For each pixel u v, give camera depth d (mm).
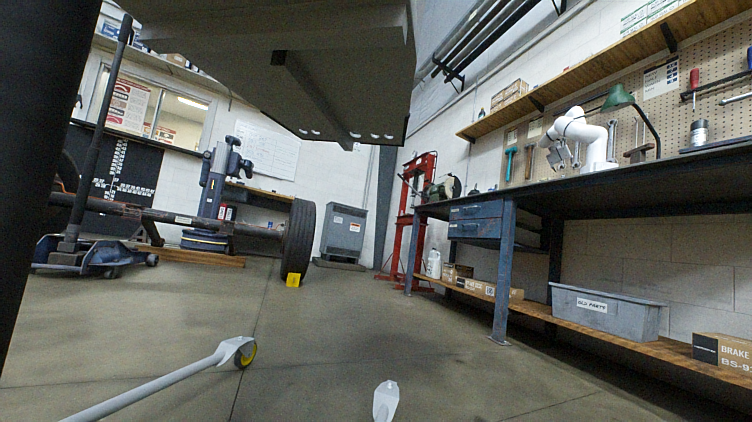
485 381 909
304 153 4174
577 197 1389
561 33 2093
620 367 1354
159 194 3249
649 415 869
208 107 3527
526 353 1312
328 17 328
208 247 2576
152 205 3213
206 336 879
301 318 1243
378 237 4751
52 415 464
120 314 934
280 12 347
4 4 155
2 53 155
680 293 1248
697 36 1342
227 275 1939
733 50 1207
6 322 169
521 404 793
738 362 766
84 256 1216
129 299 1097
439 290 3039
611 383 1102
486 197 1681
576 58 1938
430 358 1029
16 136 162
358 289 2327
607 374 1208
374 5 313
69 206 1558
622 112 1585
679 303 1245
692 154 807
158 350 739
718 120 1214
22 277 175
